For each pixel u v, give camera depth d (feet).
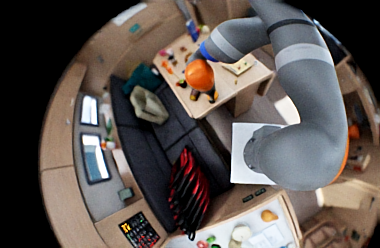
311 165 0.412
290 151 0.489
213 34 0.502
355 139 2.058
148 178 2.370
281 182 0.588
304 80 0.323
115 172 2.665
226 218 1.661
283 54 0.320
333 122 0.328
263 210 1.521
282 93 3.606
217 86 2.020
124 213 1.486
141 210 1.886
